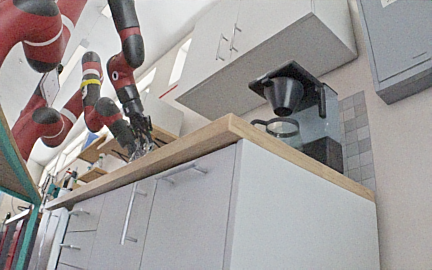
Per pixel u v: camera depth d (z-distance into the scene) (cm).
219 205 56.7
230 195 56.3
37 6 70.3
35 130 113.8
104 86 392.1
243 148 60.7
